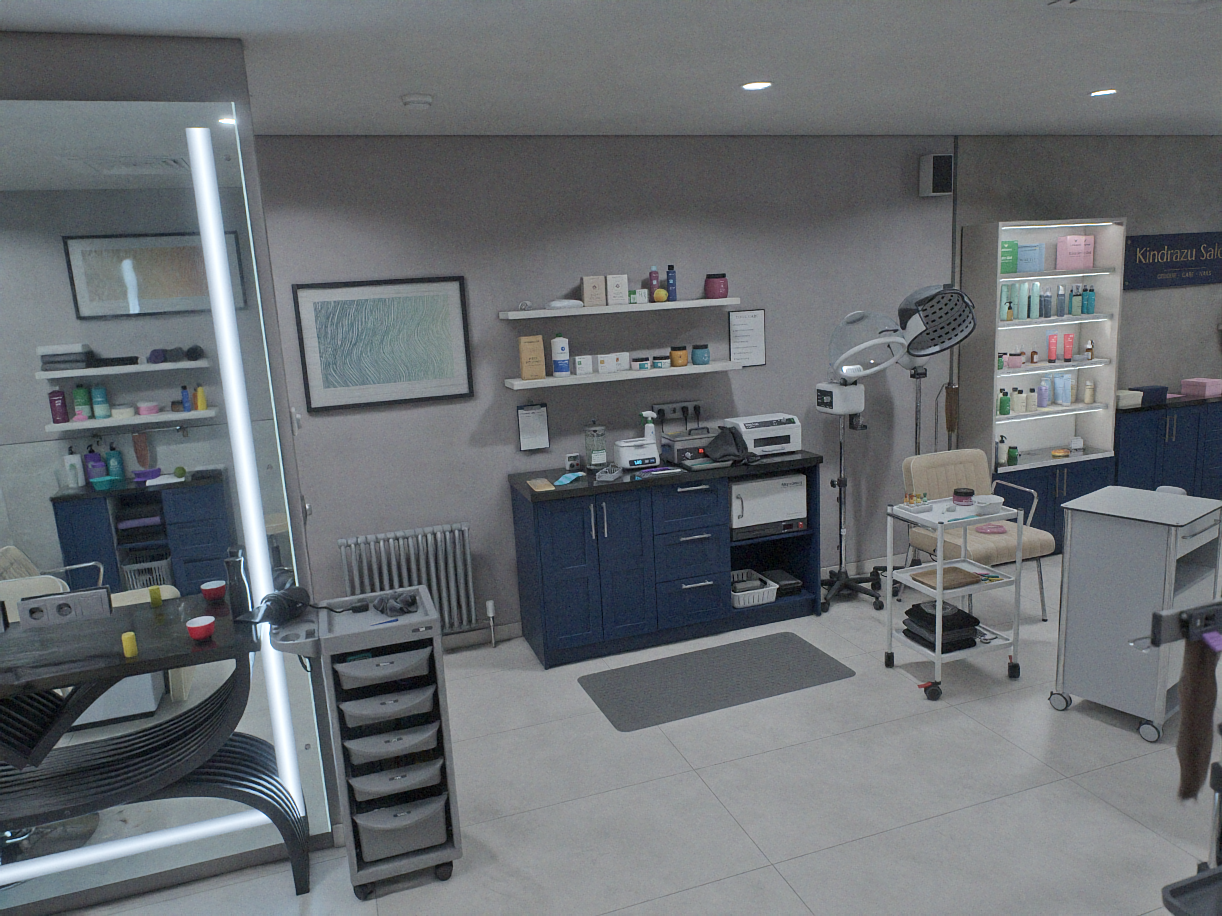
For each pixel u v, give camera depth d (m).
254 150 2.532
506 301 4.364
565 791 3.213
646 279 4.586
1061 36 2.970
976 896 2.558
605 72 3.107
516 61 2.890
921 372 4.824
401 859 2.685
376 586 4.248
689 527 4.354
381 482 4.312
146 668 2.387
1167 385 5.932
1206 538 3.313
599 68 3.045
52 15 2.199
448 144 4.148
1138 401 5.544
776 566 5.084
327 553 4.285
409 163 4.105
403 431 4.306
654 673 4.129
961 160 5.096
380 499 4.325
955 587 3.766
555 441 4.572
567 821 3.031
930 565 4.027
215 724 2.621
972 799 3.024
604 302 4.390
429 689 2.606
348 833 2.600
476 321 4.332
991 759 3.262
